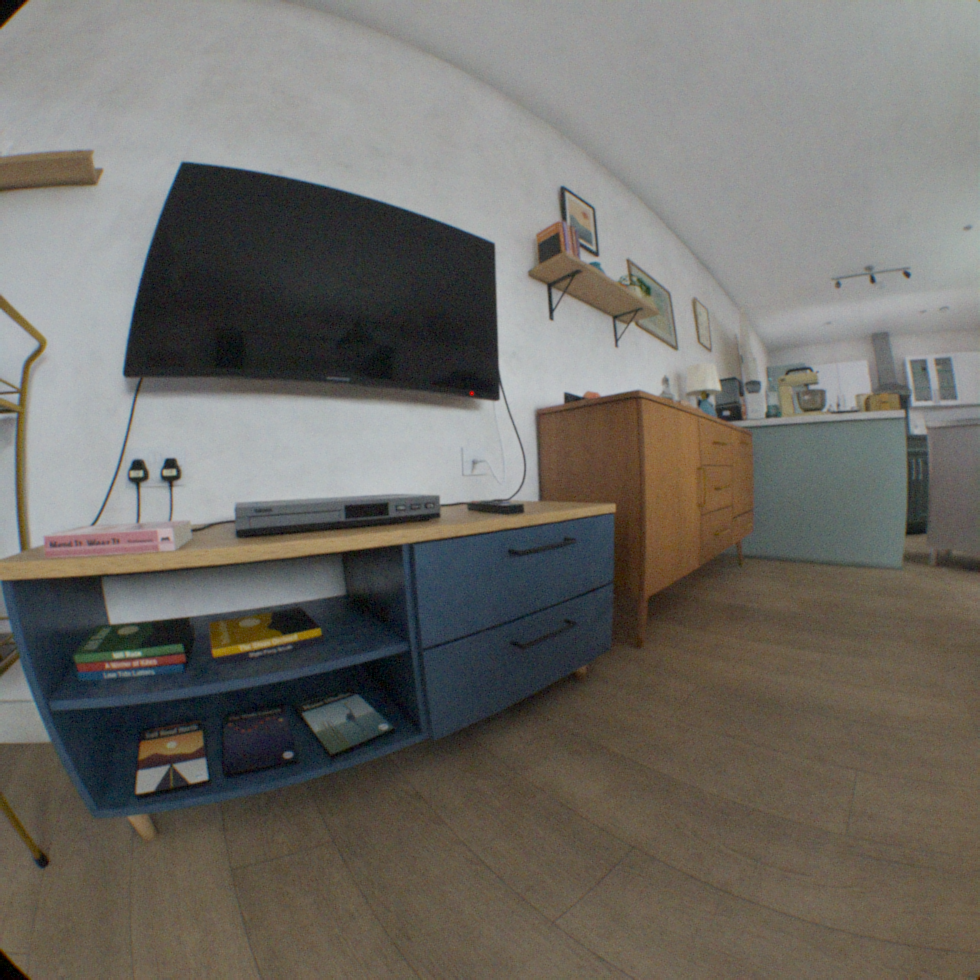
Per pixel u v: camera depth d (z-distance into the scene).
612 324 1.681
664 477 1.081
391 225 0.828
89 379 0.467
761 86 0.875
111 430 0.514
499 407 1.216
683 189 1.865
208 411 0.664
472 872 0.357
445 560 0.601
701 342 2.503
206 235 0.534
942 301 2.055
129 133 0.368
